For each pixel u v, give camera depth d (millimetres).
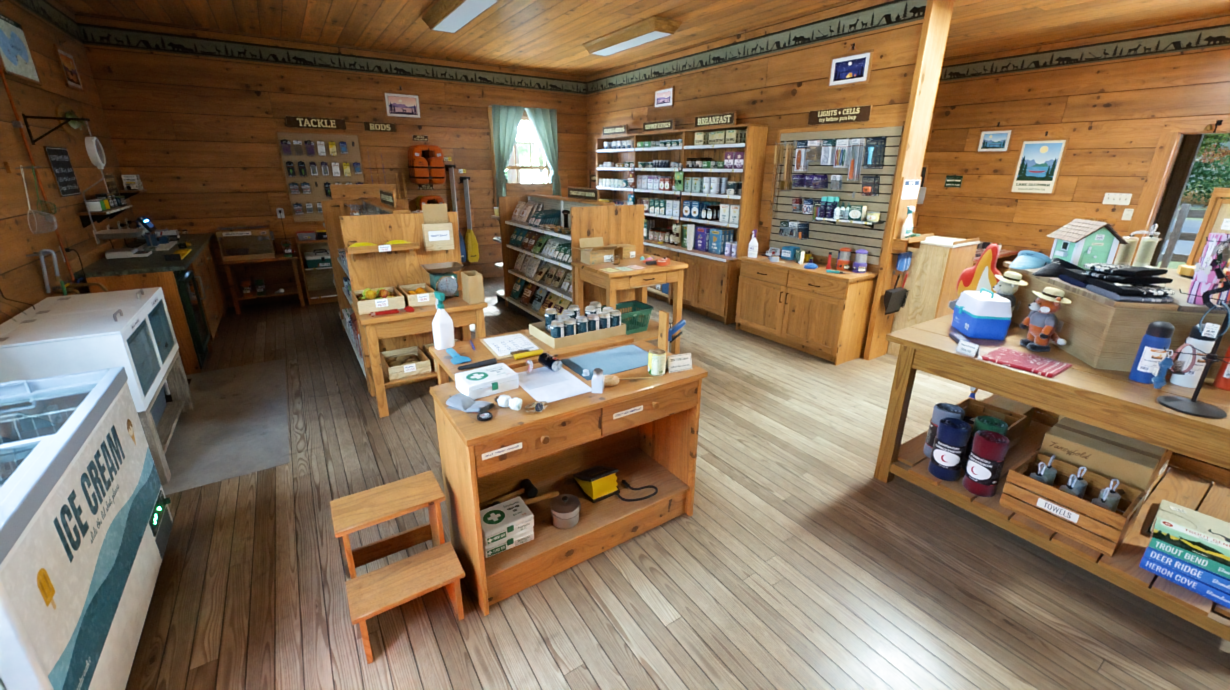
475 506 1765
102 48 4922
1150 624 1918
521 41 5699
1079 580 2120
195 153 5502
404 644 1807
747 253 5424
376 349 3287
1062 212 5636
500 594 1981
